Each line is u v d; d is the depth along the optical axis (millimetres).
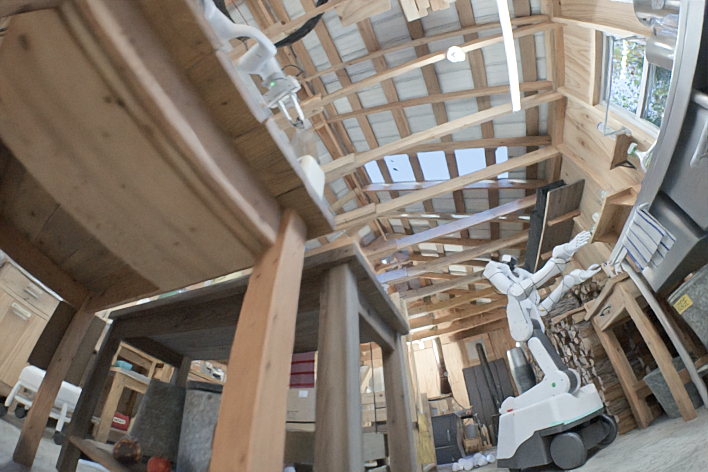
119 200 351
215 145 365
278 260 414
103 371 715
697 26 274
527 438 931
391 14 2142
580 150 1903
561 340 1694
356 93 2996
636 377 983
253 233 441
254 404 248
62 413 724
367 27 2298
